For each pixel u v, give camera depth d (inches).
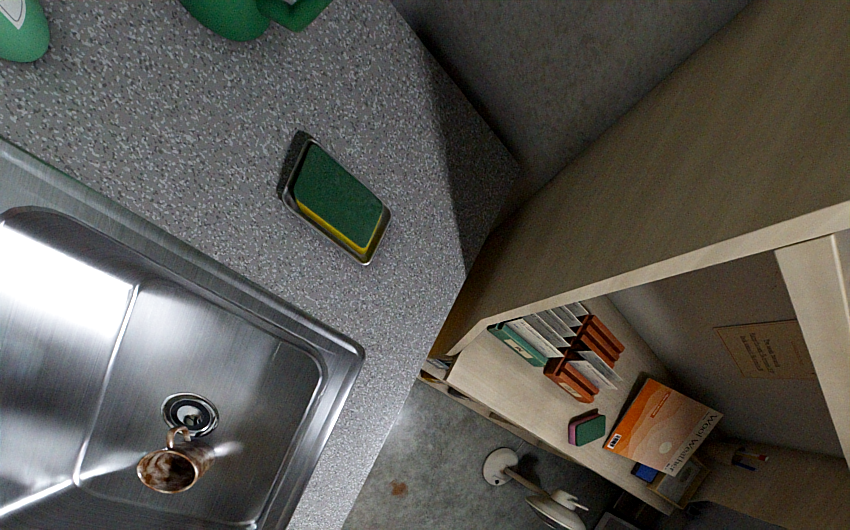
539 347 19.50
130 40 9.81
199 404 19.25
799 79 6.11
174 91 10.51
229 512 22.24
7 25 8.33
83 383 15.95
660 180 8.53
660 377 27.92
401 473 58.45
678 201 7.63
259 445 21.44
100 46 9.63
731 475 33.96
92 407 17.22
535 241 14.53
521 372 21.87
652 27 9.58
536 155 15.37
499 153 15.04
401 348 16.52
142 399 18.09
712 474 35.52
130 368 17.41
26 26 8.59
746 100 7.04
